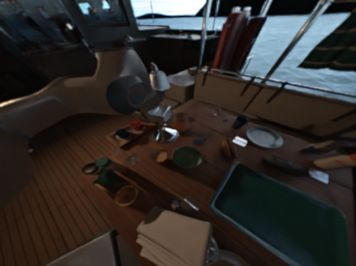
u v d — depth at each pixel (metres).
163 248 0.293
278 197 0.453
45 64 1.838
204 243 0.267
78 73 2.203
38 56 1.738
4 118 0.146
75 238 0.865
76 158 1.353
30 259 0.794
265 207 0.431
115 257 0.380
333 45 0.632
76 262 0.367
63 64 1.982
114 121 1.814
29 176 0.117
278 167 0.513
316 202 0.437
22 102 0.166
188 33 2.506
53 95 0.200
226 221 0.393
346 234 0.366
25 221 0.943
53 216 0.963
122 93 0.191
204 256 0.246
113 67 0.193
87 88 0.187
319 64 0.712
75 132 1.658
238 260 0.334
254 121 1.137
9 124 0.148
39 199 1.055
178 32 2.513
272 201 0.444
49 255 0.806
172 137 0.502
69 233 0.886
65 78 0.215
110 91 0.182
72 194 1.080
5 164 0.098
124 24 2.251
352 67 0.651
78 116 1.923
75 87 0.194
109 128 1.704
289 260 0.336
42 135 1.628
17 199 1.059
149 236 0.324
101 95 0.183
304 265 0.331
